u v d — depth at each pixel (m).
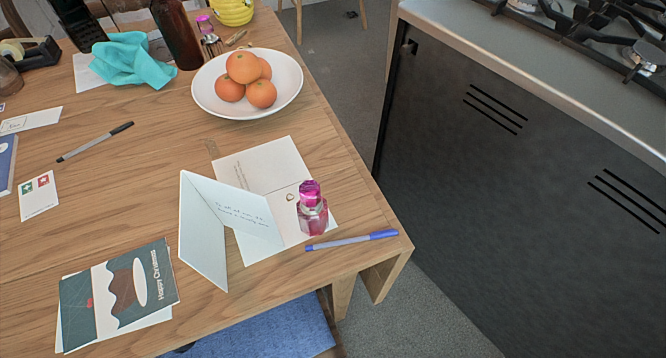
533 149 0.519
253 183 0.503
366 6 2.357
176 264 0.426
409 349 1.019
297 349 0.605
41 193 0.490
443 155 0.710
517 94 0.490
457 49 0.503
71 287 0.401
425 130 0.713
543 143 0.499
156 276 0.411
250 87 0.565
